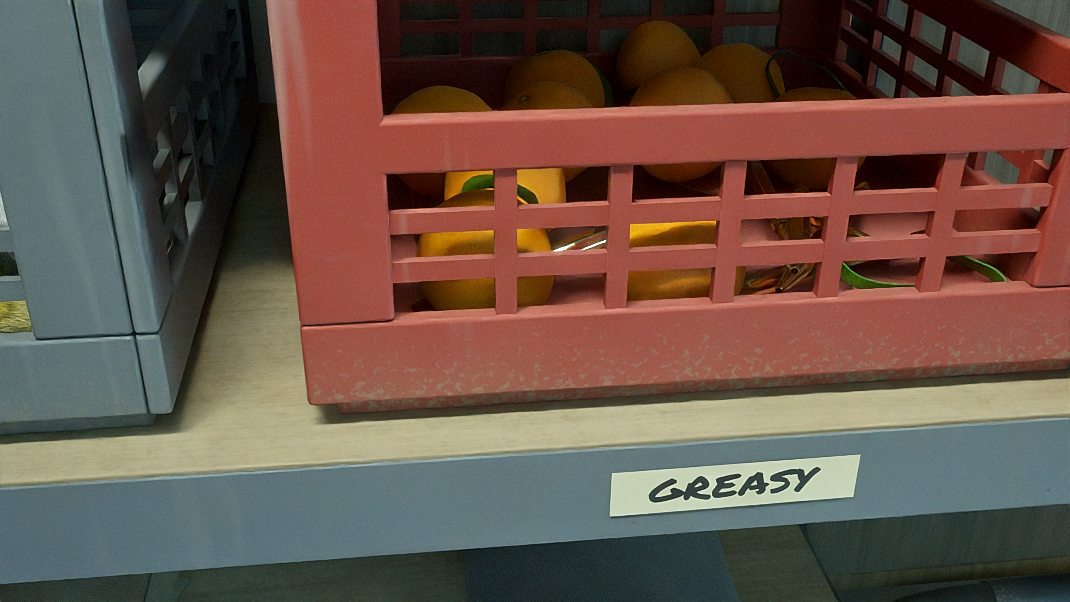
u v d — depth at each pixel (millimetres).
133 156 380
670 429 437
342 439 430
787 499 449
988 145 411
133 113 384
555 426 439
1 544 414
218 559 429
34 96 360
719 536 992
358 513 427
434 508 430
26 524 411
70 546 418
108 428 435
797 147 402
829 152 404
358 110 376
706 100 573
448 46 803
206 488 413
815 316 437
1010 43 514
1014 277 520
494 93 742
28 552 417
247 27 691
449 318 419
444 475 424
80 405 415
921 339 448
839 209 418
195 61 531
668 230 448
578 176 629
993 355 456
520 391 437
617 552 846
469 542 440
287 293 536
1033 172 505
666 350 436
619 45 818
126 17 381
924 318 443
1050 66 483
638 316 427
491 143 387
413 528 434
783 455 439
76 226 383
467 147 386
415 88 733
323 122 376
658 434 434
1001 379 472
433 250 445
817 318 437
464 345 423
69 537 416
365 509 426
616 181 401
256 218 613
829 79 731
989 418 447
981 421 447
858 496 454
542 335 425
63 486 405
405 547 437
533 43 731
